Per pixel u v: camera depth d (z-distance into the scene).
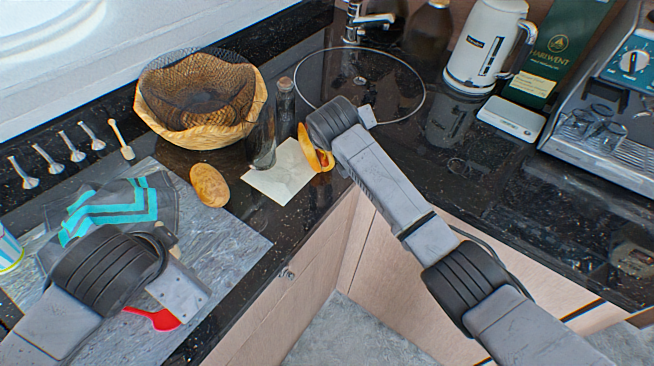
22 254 0.598
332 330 1.425
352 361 1.356
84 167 0.692
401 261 1.059
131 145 0.800
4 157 0.678
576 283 0.702
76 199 0.673
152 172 0.749
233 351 0.713
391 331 1.441
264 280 0.614
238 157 0.804
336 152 0.525
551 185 0.830
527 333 0.306
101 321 0.334
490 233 0.756
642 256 0.717
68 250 0.308
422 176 0.814
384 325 1.453
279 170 0.787
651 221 0.782
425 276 0.433
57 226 0.638
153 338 0.536
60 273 0.308
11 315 0.544
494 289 0.395
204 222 0.678
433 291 0.411
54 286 0.321
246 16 1.036
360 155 0.496
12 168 0.700
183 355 0.526
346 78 1.058
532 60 0.952
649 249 0.731
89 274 0.309
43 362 0.311
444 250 0.439
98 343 0.525
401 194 0.473
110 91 0.802
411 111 0.976
